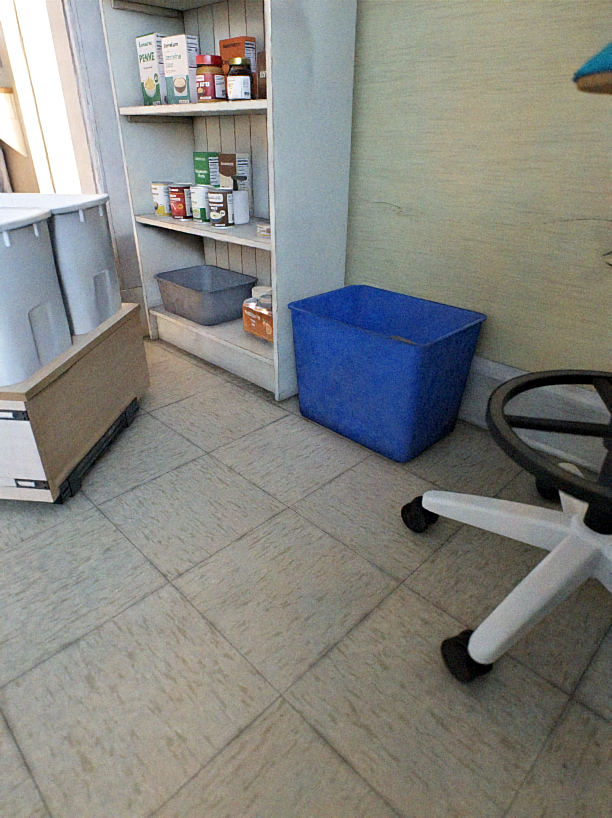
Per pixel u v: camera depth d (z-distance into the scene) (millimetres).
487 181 1212
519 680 775
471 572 965
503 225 1221
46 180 2859
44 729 711
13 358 989
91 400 1239
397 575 958
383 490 1185
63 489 1125
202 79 1384
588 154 1050
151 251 1900
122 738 701
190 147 1866
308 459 1296
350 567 976
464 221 1286
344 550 1015
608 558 797
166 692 758
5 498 1109
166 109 1477
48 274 1072
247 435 1398
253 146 1664
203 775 661
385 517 1102
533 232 1178
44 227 1056
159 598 911
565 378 907
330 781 655
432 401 1239
